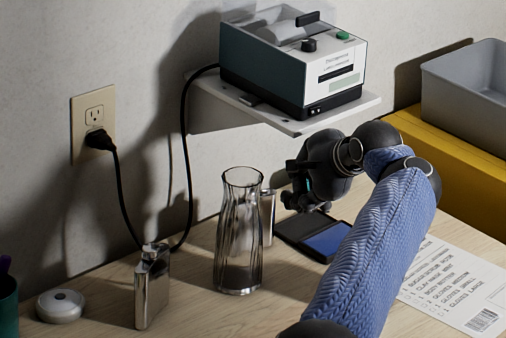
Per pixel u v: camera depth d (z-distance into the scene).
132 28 2.044
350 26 2.454
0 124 1.914
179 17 2.112
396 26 2.563
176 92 2.166
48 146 1.998
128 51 2.054
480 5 2.762
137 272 1.955
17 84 1.912
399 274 1.599
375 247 1.591
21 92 1.923
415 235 1.672
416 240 1.673
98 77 2.026
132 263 2.160
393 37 2.569
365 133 1.839
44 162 2.003
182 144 2.221
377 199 1.702
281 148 2.425
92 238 2.137
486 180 2.437
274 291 2.125
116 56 2.039
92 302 2.053
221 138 2.290
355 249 1.582
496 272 2.232
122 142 2.113
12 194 1.977
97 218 2.130
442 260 2.251
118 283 2.106
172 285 2.114
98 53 2.009
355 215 2.362
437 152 2.505
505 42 2.698
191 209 2.221
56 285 2.113
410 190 1.725
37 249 2.054
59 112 1.991
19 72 1.908
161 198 2.228
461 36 2.748
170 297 2.084
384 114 2.636
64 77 1.975
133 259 2.171
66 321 1.996
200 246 2.225
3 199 1.968
